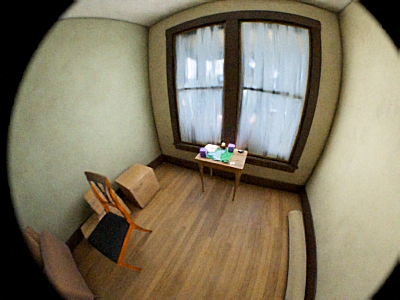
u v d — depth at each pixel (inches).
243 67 41.39
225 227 46.68
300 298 11.71
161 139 81.12
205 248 37.98
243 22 28.49
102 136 40.60
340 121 29.73
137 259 28.75
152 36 40.67
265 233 42.54
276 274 25.65
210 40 37.96
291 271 22.84
